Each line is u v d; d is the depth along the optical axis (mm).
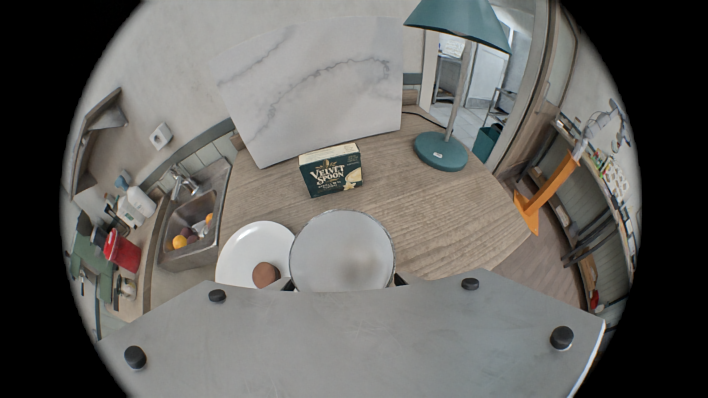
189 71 221
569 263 635
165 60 138
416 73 458
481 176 338
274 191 367
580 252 575
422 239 275
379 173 365
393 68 292
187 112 313
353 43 233
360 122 388
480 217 282
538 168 1199
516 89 1660
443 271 240
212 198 505
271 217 329
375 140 432
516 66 1344
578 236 671
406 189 336
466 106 2339
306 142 389
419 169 363
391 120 404
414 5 241
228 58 177
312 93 300
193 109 319
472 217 285
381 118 393
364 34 220
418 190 332
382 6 249
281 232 290
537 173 1171
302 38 202
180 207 464
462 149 369
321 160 274
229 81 213
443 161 348
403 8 253
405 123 474
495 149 1130
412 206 313
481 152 1362
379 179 356
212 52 221
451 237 270
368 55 259
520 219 262
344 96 325
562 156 827
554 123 620
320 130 375
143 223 385
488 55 1427
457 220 286
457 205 303
